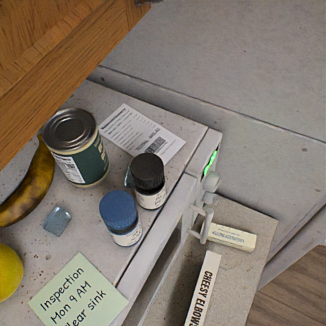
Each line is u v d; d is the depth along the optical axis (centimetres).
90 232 45.3
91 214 46.8
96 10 30.3
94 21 30.7
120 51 55.0
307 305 144.7
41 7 24.8
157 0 34.7
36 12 24.5
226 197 78.8
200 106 56.4
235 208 74.4
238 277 65.8
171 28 45.9
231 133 58.2
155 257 44.4
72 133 41.9
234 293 64.2
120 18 34.5
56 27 27.3
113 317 39.0
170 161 51.5
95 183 48.8
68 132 42.0
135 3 35.9
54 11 26.4
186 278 66.1
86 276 41.8
